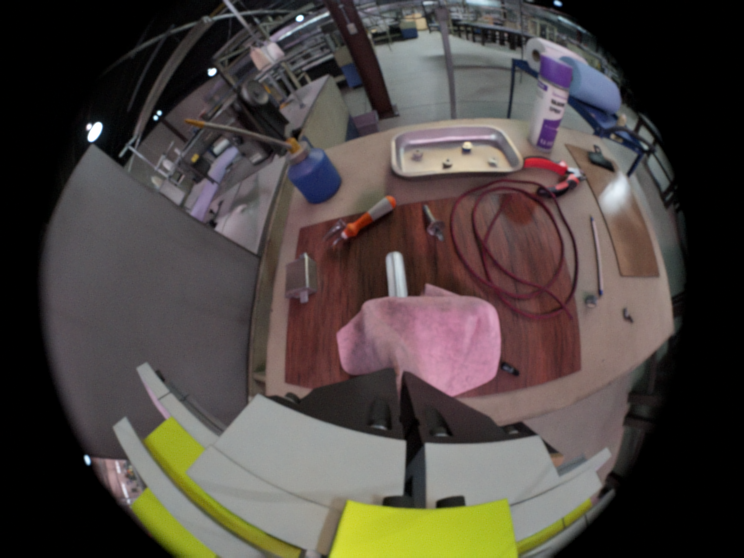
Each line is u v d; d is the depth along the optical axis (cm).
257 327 35.8
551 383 14.2
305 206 37.8
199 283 24.8
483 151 27.0
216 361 25.7
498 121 28.4
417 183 30.0
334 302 28.1
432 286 22.9
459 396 18.5
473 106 148.4
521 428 22.3
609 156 13.6
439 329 20.2
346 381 7.2
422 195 28.9
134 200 12.4
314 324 28.1
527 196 22.0
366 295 26.7
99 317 7.2
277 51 40.3
